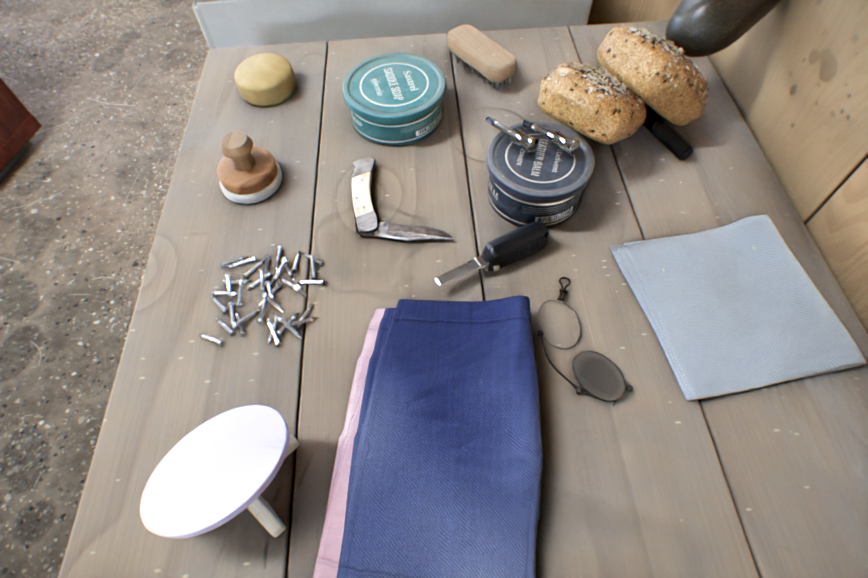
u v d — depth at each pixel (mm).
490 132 559
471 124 567
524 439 361
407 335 416
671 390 399
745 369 401
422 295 453
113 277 1538
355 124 557
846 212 439
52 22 2286
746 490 359
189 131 577
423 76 549
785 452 372
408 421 378
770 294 433
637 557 339
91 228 1642
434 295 452
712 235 467
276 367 421
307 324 441
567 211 476
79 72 2085
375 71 556
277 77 574
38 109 1968
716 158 529
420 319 424
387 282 461
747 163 524
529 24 746
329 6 708
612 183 515
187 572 343
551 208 462
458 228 491
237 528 357
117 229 1636
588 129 471
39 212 1686
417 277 463
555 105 477
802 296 424
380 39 658
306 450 384
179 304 456
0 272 1561
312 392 408
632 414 390
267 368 421
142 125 1899
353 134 565
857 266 431
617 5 889
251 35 736
